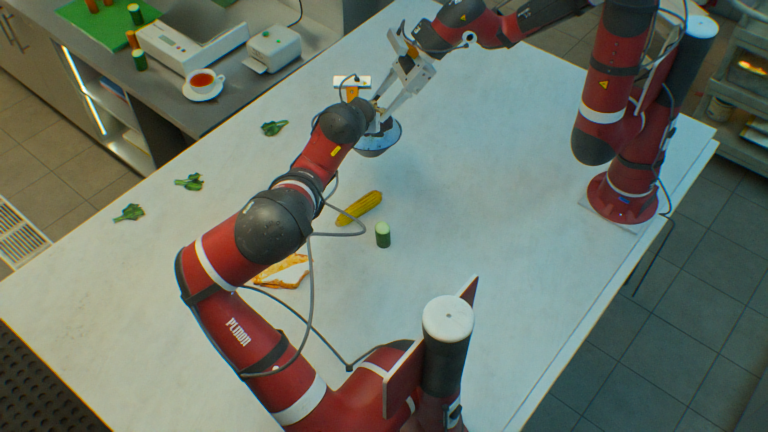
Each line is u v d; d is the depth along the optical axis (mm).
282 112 2193
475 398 1571
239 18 2476
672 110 1606
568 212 1931
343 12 2485
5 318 1700
